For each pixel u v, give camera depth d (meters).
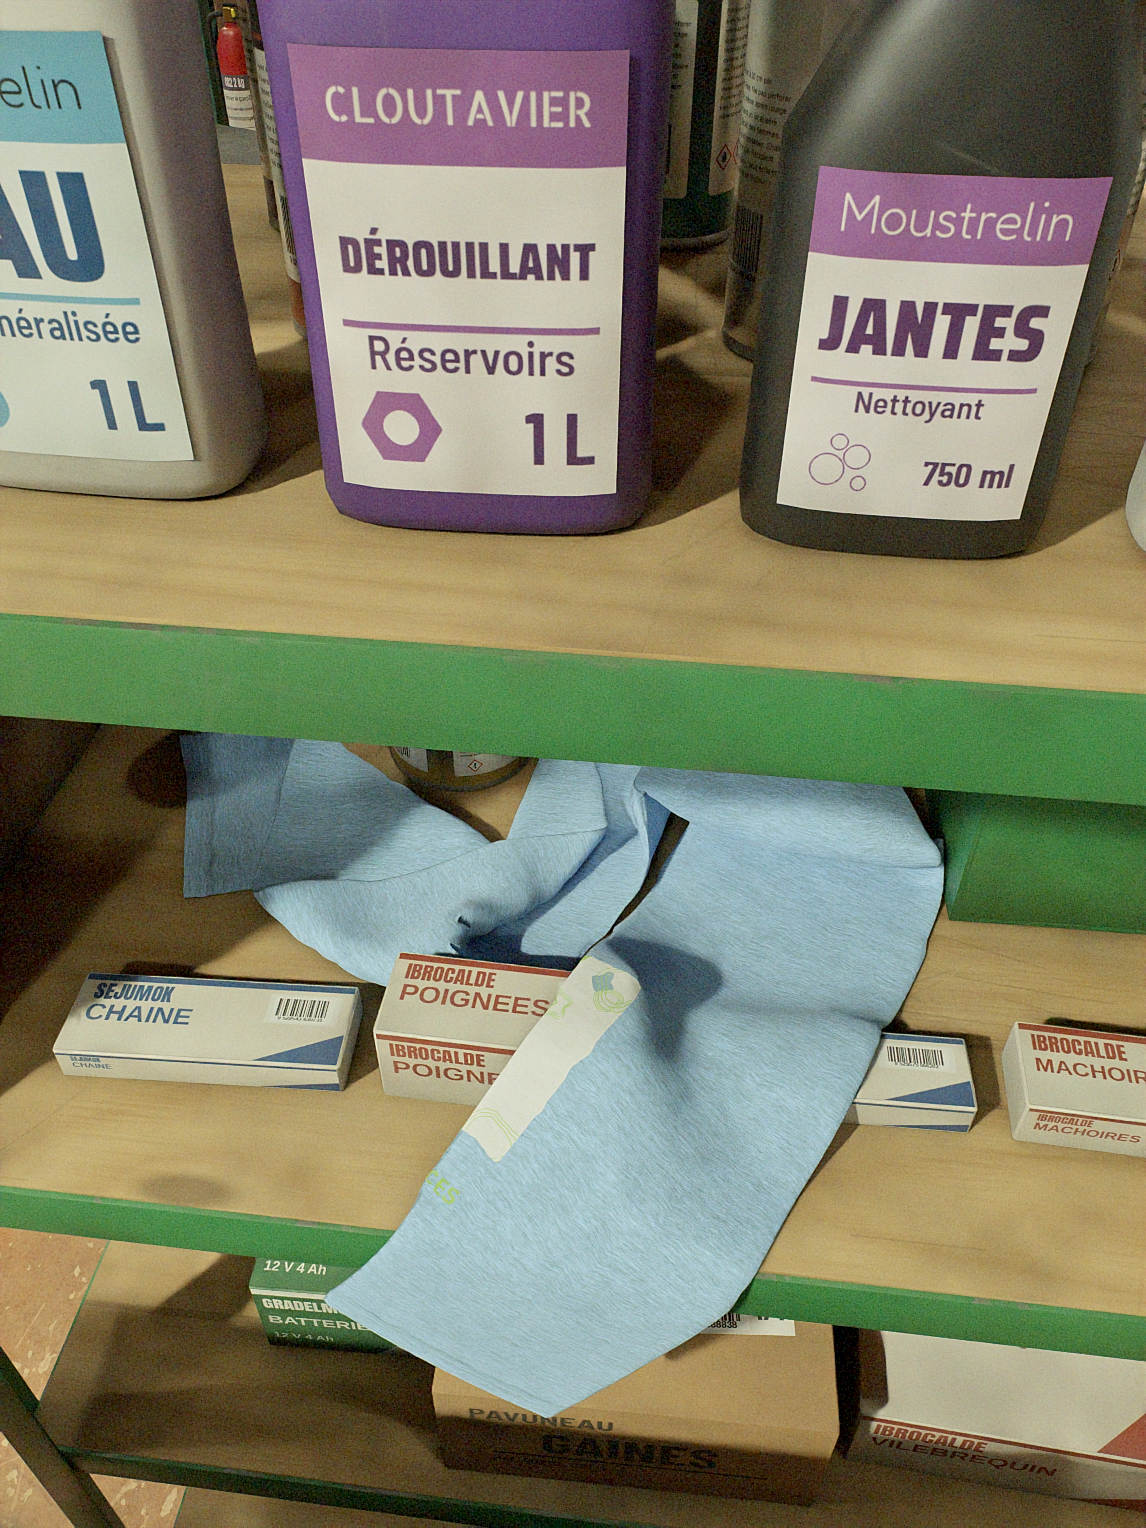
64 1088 0.665
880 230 0.329
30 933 0.749
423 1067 0.639
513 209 0.335
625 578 0.388
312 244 0.352
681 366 0.516
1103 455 0.454
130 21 0.329
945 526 0.384
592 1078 0.605
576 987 0.638
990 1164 0.631
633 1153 0.598
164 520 0.416
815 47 0.437
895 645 0.361
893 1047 0.660
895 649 0.359
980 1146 0.639
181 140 0.358
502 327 0.358
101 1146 0.638
